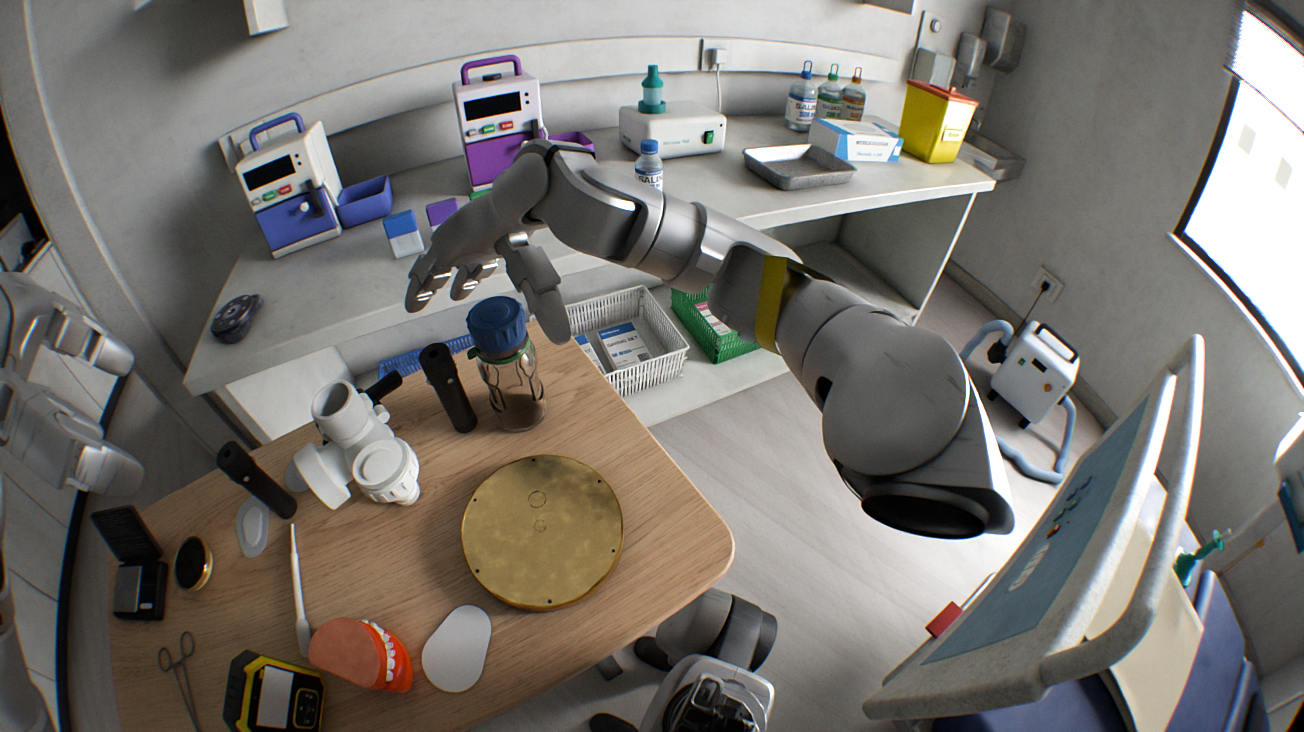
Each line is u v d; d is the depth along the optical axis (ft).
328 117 2.241
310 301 1.777
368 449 0.975
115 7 0.779
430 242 2.111
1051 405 4.082
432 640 0.958
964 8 3.703
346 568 1.076
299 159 1.806
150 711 0.460
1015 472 4.167
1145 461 1.135
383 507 1.244
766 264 0.958
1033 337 4.251
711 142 2.870
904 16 3.582
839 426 0.552
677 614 1.610
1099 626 1.086
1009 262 5.823
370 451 0.983
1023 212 5.280
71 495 2.512
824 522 3.968
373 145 2.661
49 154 0.884
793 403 5.055
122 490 0.321
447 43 2.427
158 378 2.540
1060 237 4.749
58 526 1.997
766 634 1.405
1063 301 4.973
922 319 6.220
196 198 2.087
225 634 0.805
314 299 1.788
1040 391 4.187
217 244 2.397
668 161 2.852
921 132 3.228
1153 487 1.598
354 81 2.287
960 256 6.794
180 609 0.798
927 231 4.288
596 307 4.212
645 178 2.299
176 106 1.598
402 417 1.508
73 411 0.342
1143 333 3.625
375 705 0.796
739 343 3.995
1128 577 1.201
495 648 0.971
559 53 2.691
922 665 1.527
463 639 0.973
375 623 0.970
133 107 1.349
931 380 0.478
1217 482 2.252
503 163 2.425
